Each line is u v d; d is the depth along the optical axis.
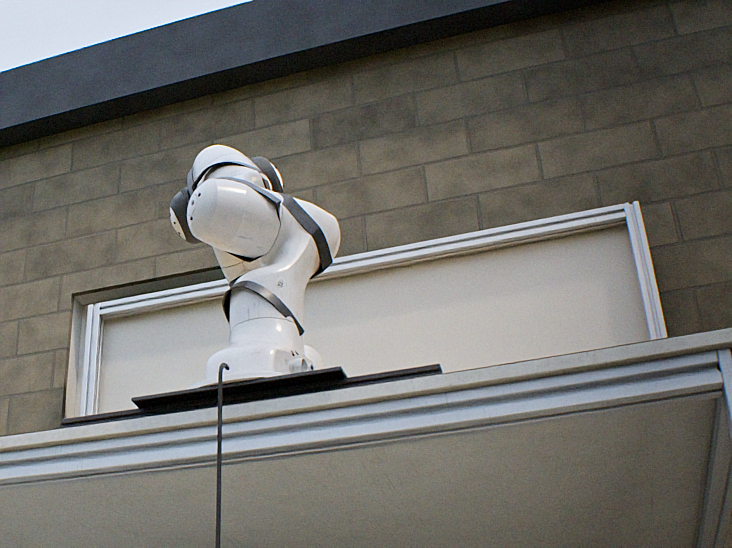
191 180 1.886
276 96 3.392
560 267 2.629
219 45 3.468
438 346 2.688
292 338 1.509
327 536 1.810
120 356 3.126
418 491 1.590
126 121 3.633
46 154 3.730
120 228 3.423
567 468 1.482
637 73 2.847
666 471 1.481
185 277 3.259
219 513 1.247
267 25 3.416
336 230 1.653
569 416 1.216
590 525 1.712
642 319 2.468
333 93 3.296
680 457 1.431
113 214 3.464
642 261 2.501
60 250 3.493
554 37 3.027
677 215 2.610
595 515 1.665
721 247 2.517
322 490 1.604
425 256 2.792
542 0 3.023
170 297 3.093
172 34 3.589
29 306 3.440
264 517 1.733
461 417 1.247
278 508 1.689
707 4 2.839
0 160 3.820
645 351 1.168
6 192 3.730
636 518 1.674
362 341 2.794
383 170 3.083
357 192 3.088
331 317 2.869
